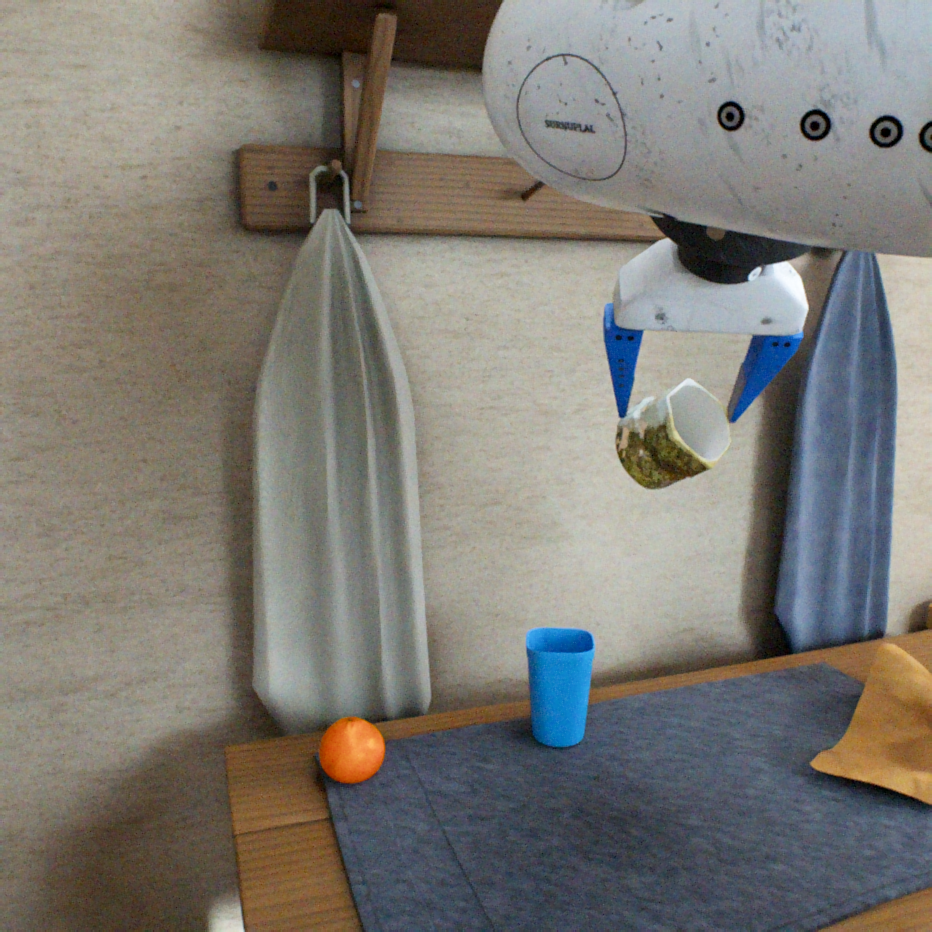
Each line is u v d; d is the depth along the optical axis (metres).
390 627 0.873
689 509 1.040
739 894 0.573
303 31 0.729
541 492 0.972
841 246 0.251
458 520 0.944
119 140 0.772
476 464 0.940
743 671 0.954
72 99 0.753
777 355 0.536
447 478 0.932
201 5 0.774
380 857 0.620
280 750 0.784
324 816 0.679
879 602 1.085
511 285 0.919
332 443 0.813
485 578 0.967
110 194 0.777
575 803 0.689
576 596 1.009
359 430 0.821
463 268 0.899
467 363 0.918
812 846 0.625
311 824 0.668
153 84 0.773
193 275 0.812
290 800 0.702
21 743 0.829
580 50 0.251
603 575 1.017
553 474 0.973
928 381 1.134
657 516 1.027
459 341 0.911
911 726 0.781
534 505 0.972
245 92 0.800
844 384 1.001
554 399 0.958
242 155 0.787
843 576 1.048
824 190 0.227
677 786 0.712
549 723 0.771
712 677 0.939
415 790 0.710
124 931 0.895
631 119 0.250
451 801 0.694
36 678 0.824
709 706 0.860
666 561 1.042
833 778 0.719
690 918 0.551
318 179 0.812
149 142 0.780
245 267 0.827
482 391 0.928
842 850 0.619
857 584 1.066
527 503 0.968
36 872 0.854
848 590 1.071
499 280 0.914
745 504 1.066
